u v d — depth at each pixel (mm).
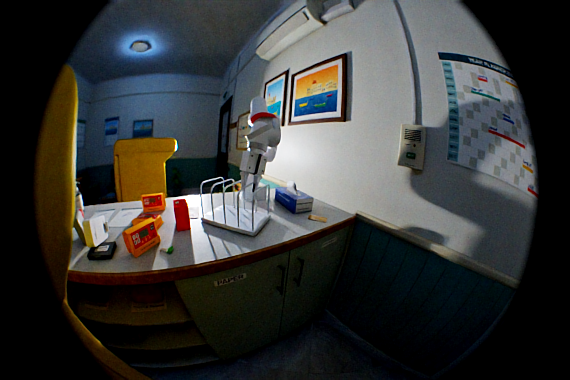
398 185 583
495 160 171
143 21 587
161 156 1215
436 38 228
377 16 420
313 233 574
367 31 517
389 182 620
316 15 666
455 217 356
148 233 340
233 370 504
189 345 389
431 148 435
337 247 764
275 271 533
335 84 787
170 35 1196
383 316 587
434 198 442
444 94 325
